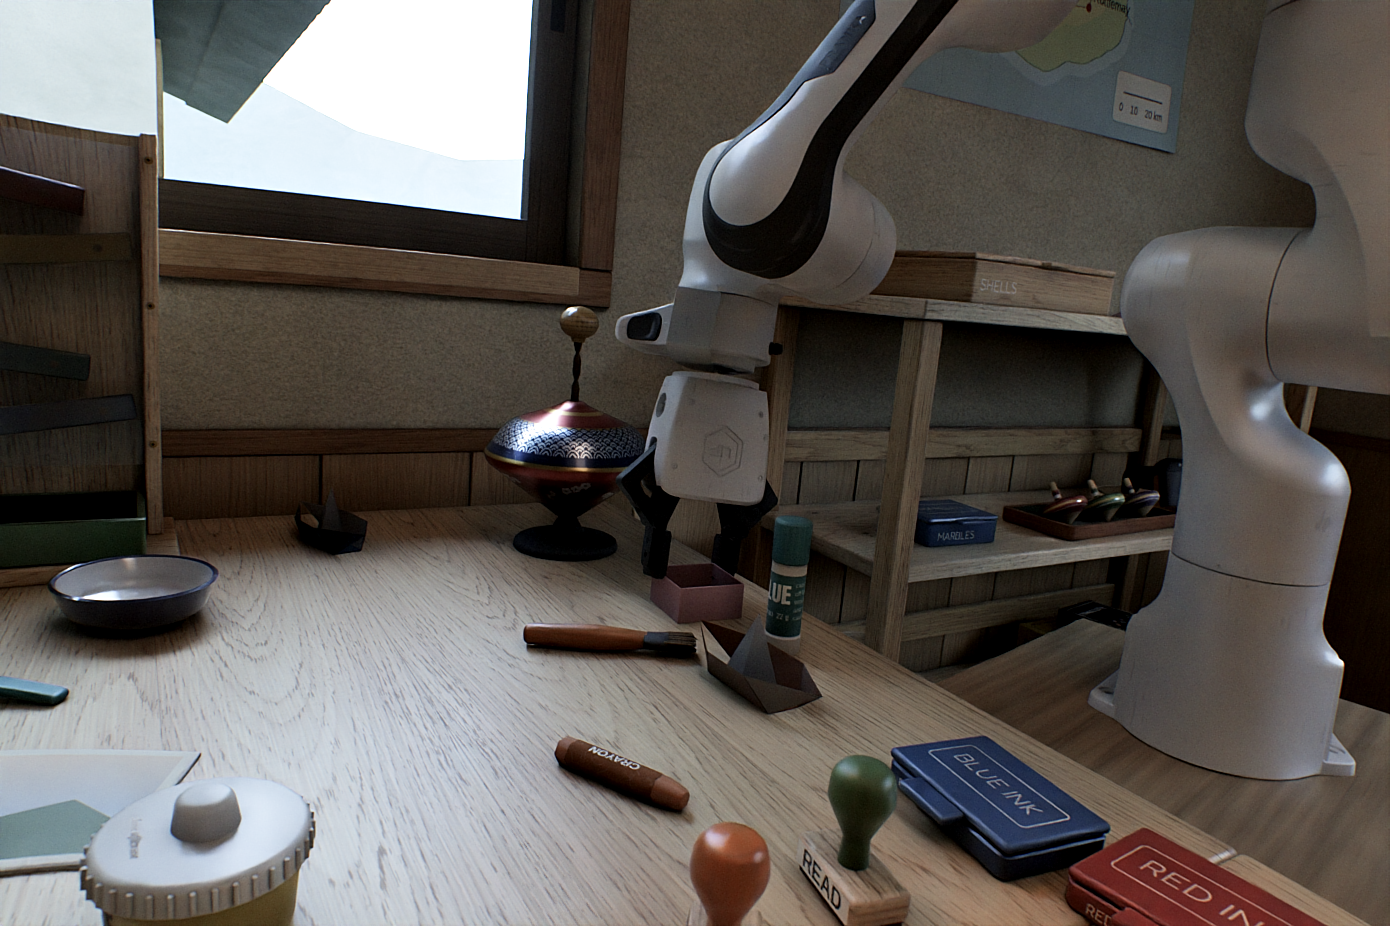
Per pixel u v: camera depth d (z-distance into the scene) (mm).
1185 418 687
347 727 523
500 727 540
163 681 555
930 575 1050
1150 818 502
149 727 500
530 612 726
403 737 518
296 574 764
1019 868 435
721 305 737
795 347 1193
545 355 1049
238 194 886
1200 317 663
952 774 492
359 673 593
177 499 878
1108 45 1432
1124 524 1271
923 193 1296
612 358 1094
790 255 633
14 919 359
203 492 889
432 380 988
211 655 597
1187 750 670
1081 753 672
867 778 392
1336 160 589
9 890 374
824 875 404
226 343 877
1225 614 658
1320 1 592
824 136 613
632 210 1069
